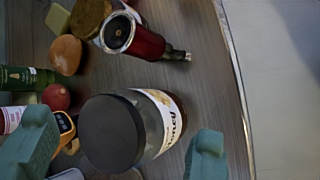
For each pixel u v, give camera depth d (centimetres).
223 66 26.1
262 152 27.1
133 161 15.1
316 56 23.4
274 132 26.3
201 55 27.5
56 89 35.1
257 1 27.0
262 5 26.7
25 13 48.2
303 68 24.3
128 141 15.3
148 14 31.4
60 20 39.6
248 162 24.5
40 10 48.2
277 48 26.0
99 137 16.7
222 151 9.4
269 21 26.3
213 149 8.8
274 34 26.1
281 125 25.9
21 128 8.6
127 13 16.7
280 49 25.8
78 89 39.4
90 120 17.2
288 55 25.3
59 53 34.2
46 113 9.3
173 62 29.5
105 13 20.4
